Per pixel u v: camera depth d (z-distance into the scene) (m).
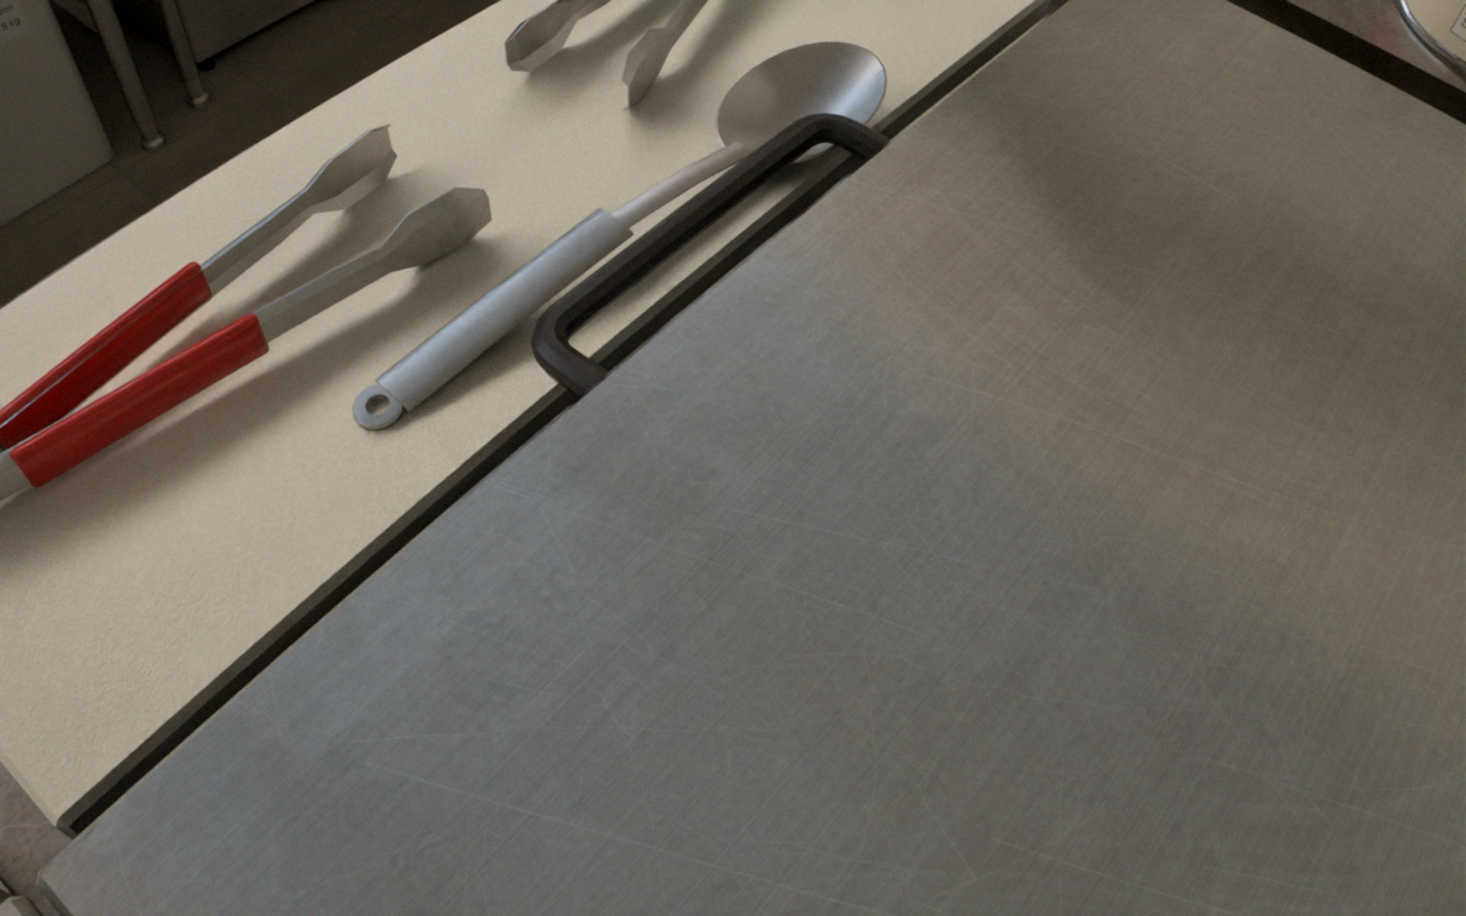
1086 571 0.371
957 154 0.487
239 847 0.297
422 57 0.558
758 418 0.396
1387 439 0.415
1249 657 0.357
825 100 0.546
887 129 0.560
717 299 0.427
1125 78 0.533
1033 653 0.352
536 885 0.300
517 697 0.331
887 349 0.419
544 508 0.369
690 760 0.324
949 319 0.430
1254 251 0.469
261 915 0.288
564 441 0.384
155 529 0.393
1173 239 0.468
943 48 0.595
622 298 0.473
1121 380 0.420
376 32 2.055
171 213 0.484
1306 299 0.455
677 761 0.324
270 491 0.406
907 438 0.396
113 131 1.854
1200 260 0.462
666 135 0.535
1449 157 0.525
